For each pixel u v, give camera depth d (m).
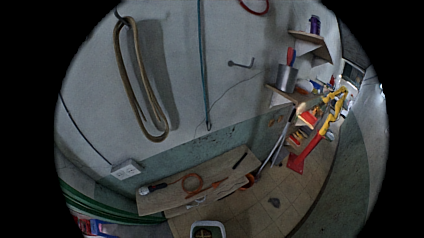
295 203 1.037
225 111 0.465
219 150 0.664
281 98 0.508
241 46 0.269
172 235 0.797
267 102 0.572
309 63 0.485
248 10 0.146
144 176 0.468
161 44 0.165
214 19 0.162
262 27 0.218
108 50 0.073
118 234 0.483
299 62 0.438
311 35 0.156
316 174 1.288
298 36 0.238
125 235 0.540
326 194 0.781
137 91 0.219
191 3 0.093
